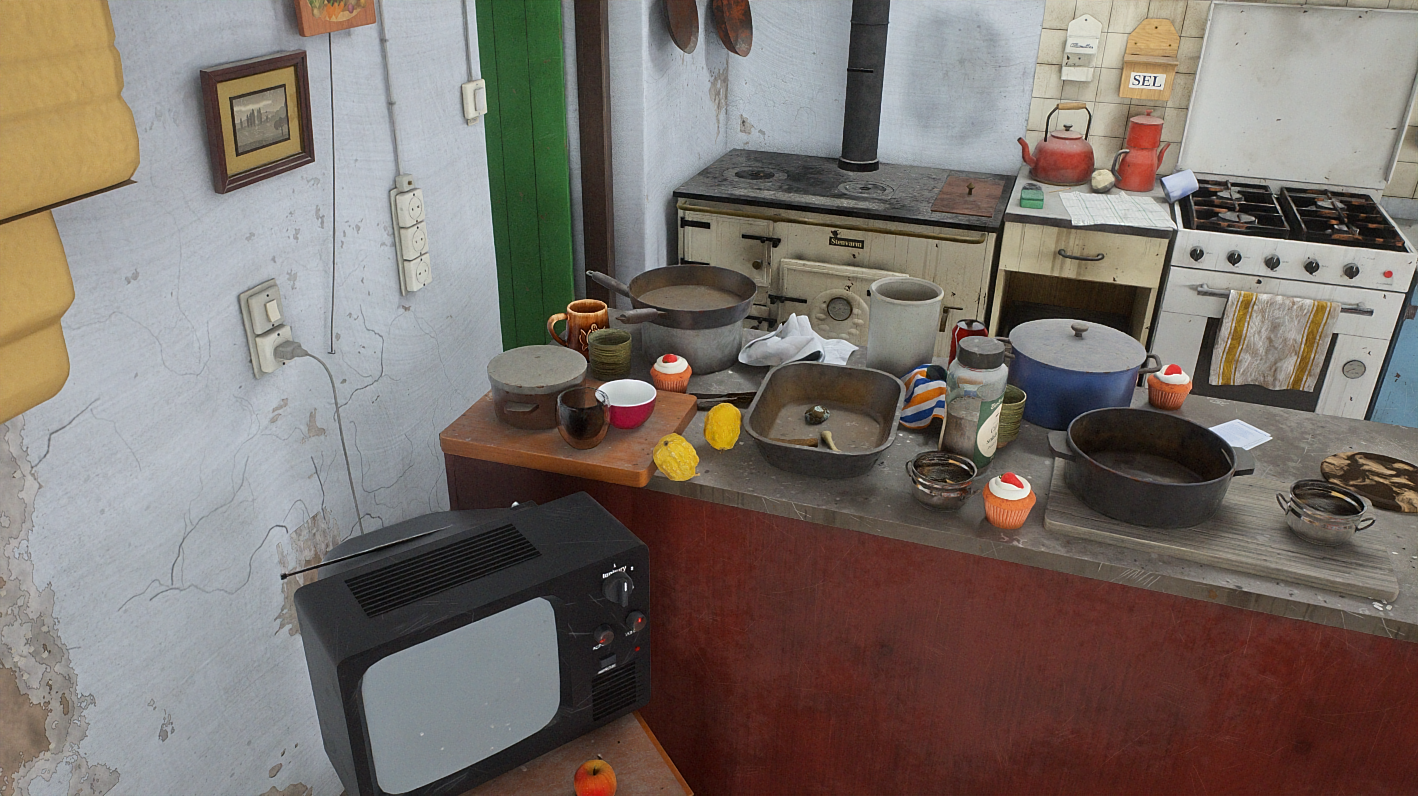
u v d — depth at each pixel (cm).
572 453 167.0
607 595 140.6
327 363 191.7
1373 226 292.6
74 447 143.3
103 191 85.5
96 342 143.9
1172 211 321.3
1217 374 303.7
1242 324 295.7
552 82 307.8
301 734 202.4
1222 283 299.2
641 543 143.5
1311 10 308.8
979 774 172.1
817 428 181.6
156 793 168.5
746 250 338.0
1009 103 352.7
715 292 210.5
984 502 156.5
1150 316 313.3
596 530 146.0
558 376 171.6
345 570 141.5
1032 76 346.6
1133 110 340.5
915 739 173.5
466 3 213.7
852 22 342.7
